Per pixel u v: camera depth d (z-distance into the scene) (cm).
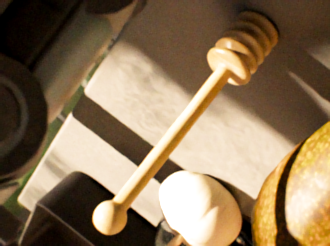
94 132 53.0
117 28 14.2
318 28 27.2
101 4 12.7
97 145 54.9
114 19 13.2
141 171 26.2
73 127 55.1
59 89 12.6
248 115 36.1
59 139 59.9
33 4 12.5
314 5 26.3
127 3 12.8
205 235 43.5
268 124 35.6
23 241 86.7
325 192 26.4
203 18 31.6
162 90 40.1
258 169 40.4
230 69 28.3
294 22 27.9
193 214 43.2
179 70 36.9
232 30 28.5
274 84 32.3
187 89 38.1
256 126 36.5
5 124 11.8
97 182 63.1
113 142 52.1
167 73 38.0
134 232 61.8
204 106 27.6
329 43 27.5
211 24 31.6
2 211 41.9
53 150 63.7
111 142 52.4
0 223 41.8
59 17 12.5
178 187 43.9
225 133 39.4
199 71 35.7
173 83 38.5
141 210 61.5
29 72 12.1
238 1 29.0
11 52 12.3
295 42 28.8
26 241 87.4
